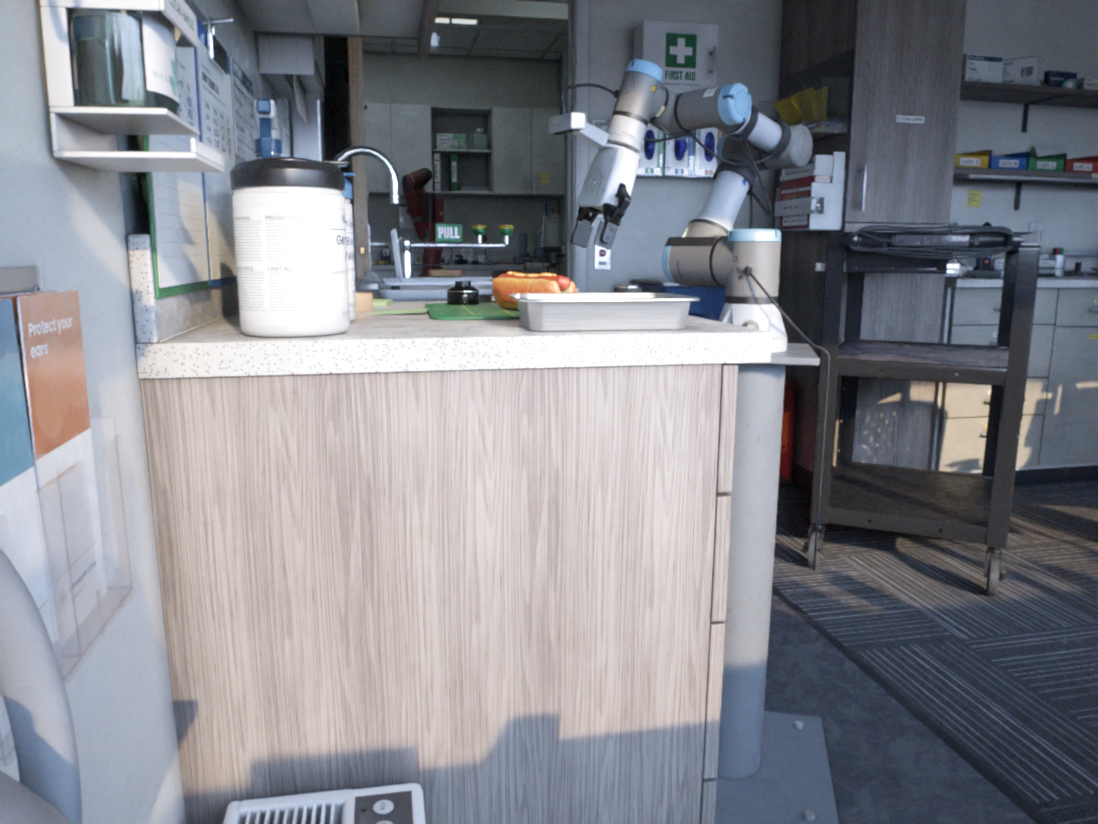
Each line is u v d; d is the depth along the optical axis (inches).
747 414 54.80
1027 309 87.75
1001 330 112.18
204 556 31.53
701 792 38.43
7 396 16.79
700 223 57.73
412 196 235.36
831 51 122.11
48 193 22.02
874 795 58.87
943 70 119.15
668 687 36.71
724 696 59.04
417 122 251.20
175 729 32.58
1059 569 101.64
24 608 8.01
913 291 125.08
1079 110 151.02
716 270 55.64
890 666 77.86
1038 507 126.90
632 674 36.22
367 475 32.18
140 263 28.87
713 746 37.92
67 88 21.76
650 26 127.09
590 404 33.42
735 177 58.73
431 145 254.07
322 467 31.77
